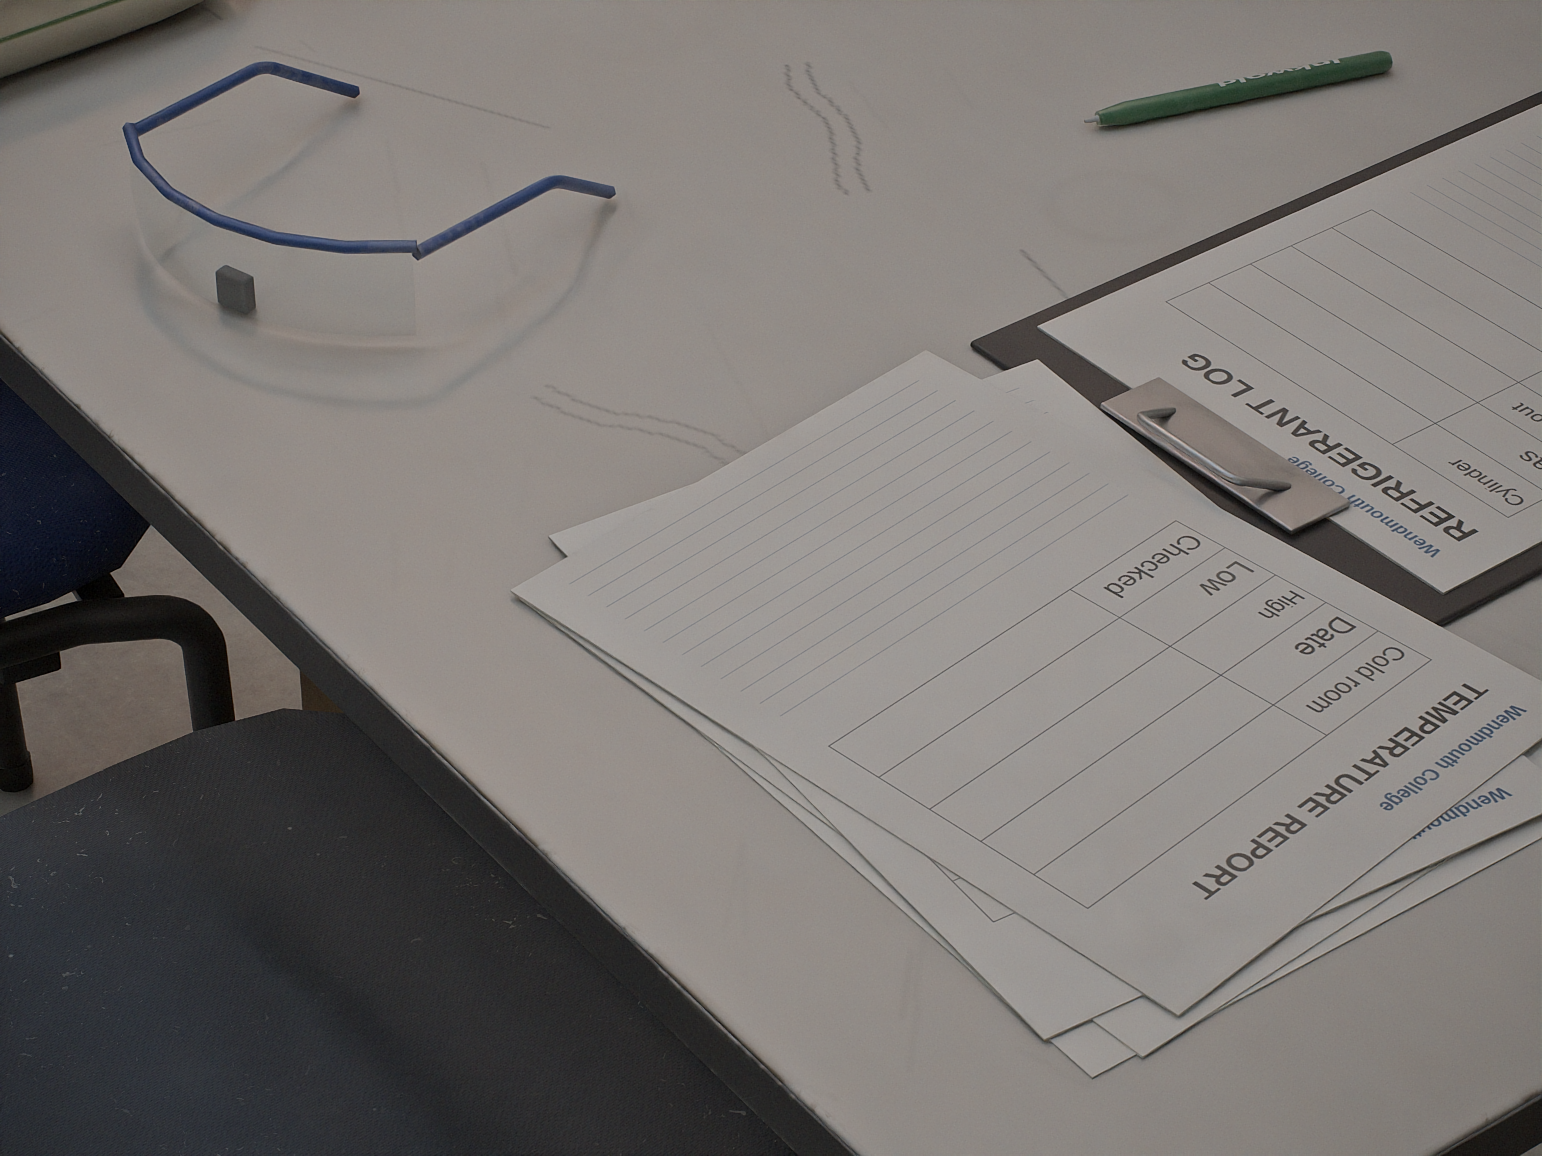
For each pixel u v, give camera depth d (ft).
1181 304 4.870
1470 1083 3.784
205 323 4.829
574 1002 5.079
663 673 4.264
